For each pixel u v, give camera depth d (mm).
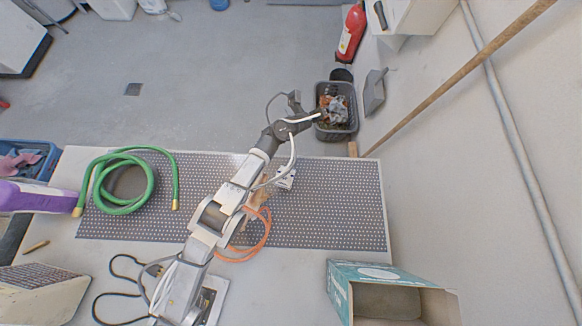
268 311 548
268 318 542
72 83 1881
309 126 566
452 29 646
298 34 2135
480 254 520
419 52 814
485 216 511
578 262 343
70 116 1760
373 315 427
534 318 400
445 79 667
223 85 1895
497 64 497
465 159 577
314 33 2143
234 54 2028
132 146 660
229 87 1888
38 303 437
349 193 659
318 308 552
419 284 387
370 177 679
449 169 634
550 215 383
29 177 1371
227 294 560
